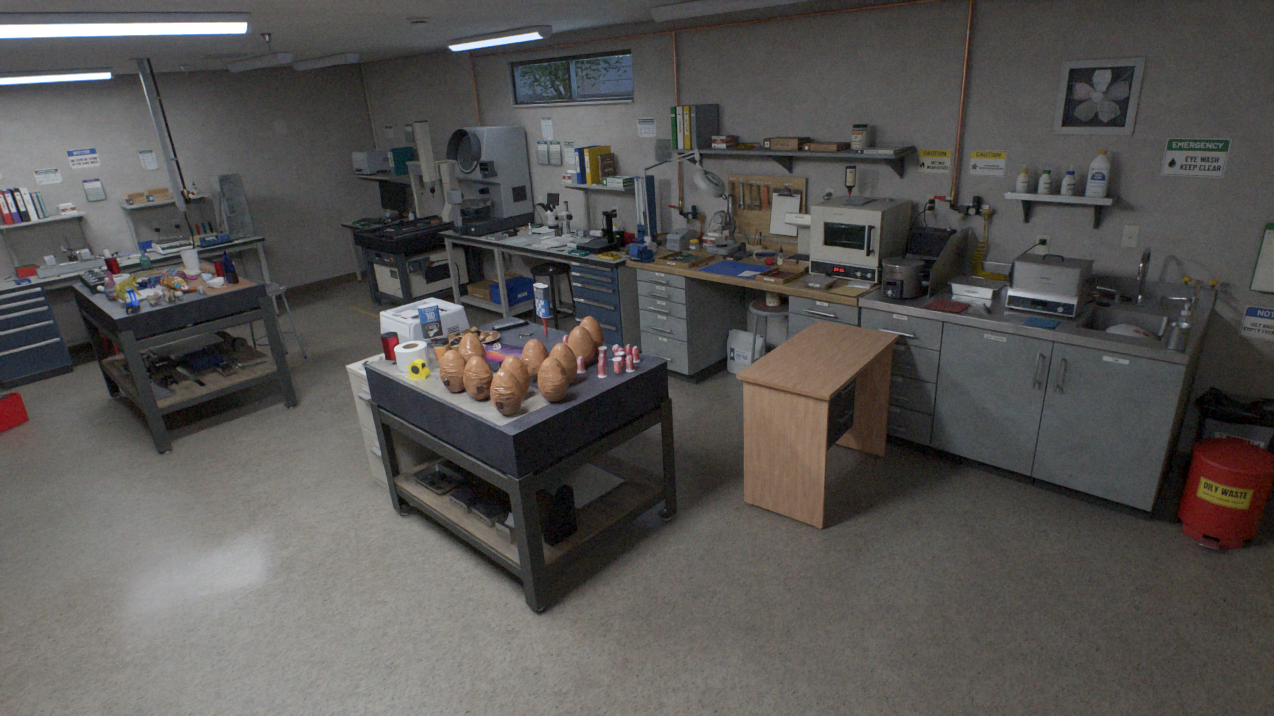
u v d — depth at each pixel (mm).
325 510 3876
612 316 5421
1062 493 3546
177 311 4516
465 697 2613
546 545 3096
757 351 5069
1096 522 3324
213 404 5375
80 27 2710
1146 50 3260
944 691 2493
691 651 2754
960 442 3754
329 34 4453
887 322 3835
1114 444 3225
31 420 5313
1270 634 2612
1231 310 3339
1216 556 3039
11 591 3362
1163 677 2473
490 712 2542
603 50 5596
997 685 2499
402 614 3057
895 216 4075
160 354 5486
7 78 5186
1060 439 3388
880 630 2787
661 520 3587
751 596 3022
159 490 4195
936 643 2703
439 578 3270
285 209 8002
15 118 6144
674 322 4969
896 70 4085
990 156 3876
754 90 4773
